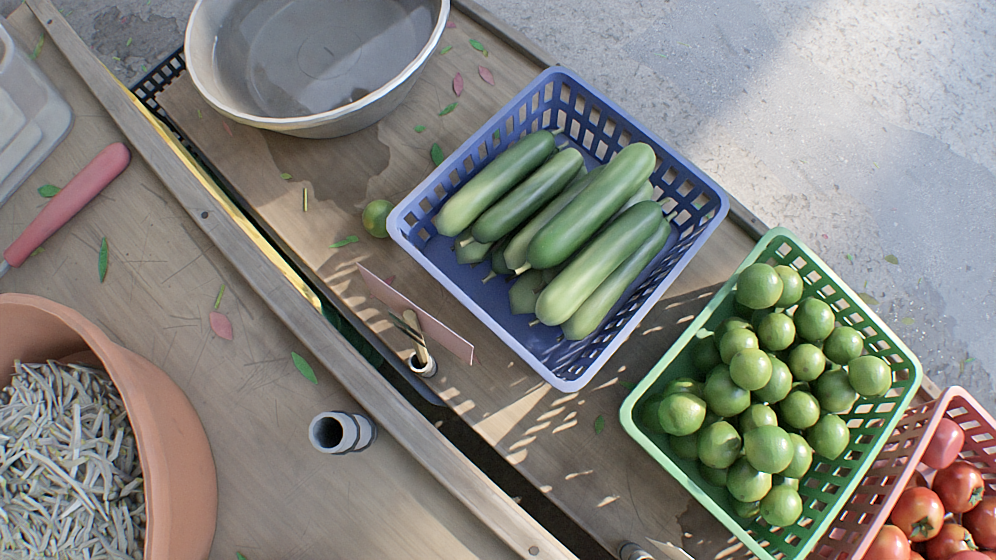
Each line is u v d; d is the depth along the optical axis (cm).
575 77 57.5
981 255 105.4
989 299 102.4
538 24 120.8
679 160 54.8
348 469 33.2
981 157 113.0
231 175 65.3
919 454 43.8
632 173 50.8
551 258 49.3
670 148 55.1
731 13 122.6
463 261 56.6
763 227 61.5
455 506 32.7
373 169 65.3
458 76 69.0
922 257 105.1
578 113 61.3
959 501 45.4
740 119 113.9
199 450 31.1
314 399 34.5
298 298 35.1
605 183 50.4
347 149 66.1
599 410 57.6
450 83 68.7
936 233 106.8
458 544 32.0
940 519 44.4
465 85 68.7
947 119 115.9
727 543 53.4
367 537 32.1
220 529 32.0
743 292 48.6
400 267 62.0
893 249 105.7
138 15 124.0
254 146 66.4
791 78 117.4
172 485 26.1
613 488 55.3
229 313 36.0
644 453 56.3
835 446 45.5
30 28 44.1
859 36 122.3
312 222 63.4
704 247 62.7
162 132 57.9
